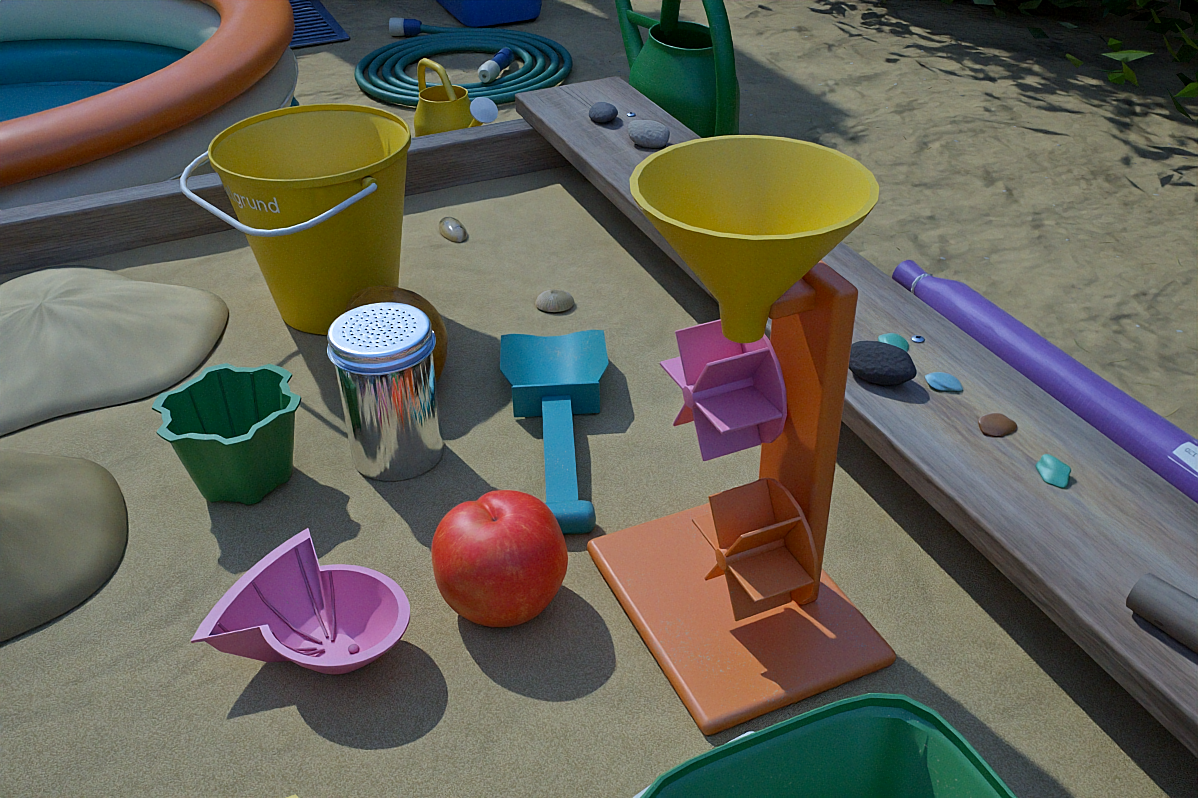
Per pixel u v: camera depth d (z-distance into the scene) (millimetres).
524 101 1248
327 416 888
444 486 816
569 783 609
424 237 1139
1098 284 1378
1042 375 1143
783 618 687
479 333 989
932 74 1994
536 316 1010
